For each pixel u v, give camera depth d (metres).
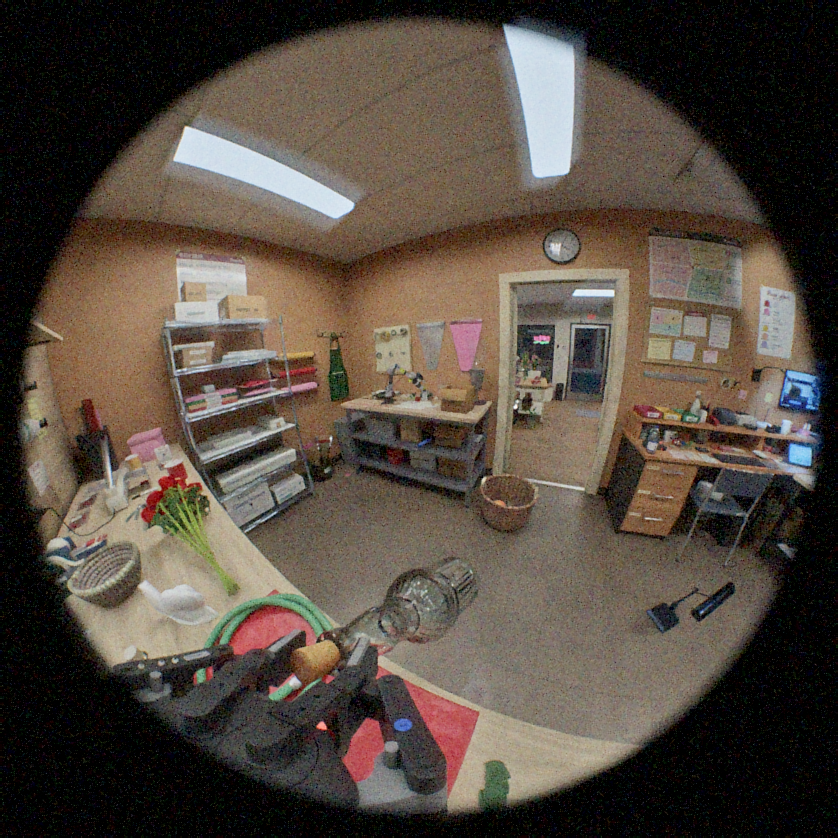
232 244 1.448
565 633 0.847
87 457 0.656
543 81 0.380
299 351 2.302
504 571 1.309
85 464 0.741
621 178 0.860
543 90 0.423
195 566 0.428
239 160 0.681
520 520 1.562
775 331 0.728
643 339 1.409
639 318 1.388
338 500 2.153
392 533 1.724
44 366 0.449
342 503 2.107
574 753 0.116
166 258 1.038
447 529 1.744
